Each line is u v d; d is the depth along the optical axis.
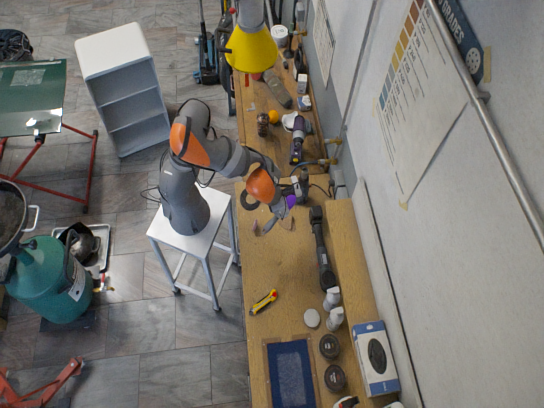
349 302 1.644
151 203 3.272
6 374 2.541
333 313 1.804
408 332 1.409
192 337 2.768
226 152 1.543
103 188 3.333
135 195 3.305
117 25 4.325
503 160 0.797
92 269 2.877
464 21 0.934
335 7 1.995
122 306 2.862
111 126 3.247
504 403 0.909
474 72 0.915
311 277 2.045
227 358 2.705
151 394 2.591
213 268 3.012
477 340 0.993
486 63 0.872
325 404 1.764
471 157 0.958
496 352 0.921
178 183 1.818
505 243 0.860
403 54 1.264
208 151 1.503
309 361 1.840
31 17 4.363
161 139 3.560
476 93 0.872
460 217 1.025
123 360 2.688
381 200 1.574
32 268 2.246
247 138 2.531
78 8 4.452
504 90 0.827
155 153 3.513
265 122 2.432
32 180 3.360
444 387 1.180
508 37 0.804
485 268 0.937
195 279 2.968
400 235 1.415
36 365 2.665
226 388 2.616
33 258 2.264
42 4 4.474
